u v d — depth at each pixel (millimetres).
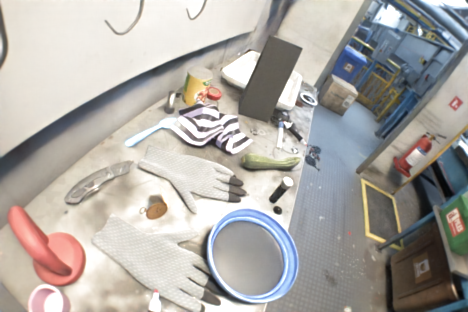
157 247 319
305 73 1907
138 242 313
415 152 1782
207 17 547
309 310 1079
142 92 493
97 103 358
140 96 494
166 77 567
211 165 474
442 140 1743
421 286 1011
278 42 559
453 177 1618
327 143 2524
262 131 675
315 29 1654
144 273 276
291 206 506
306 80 1942
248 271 343
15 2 123
